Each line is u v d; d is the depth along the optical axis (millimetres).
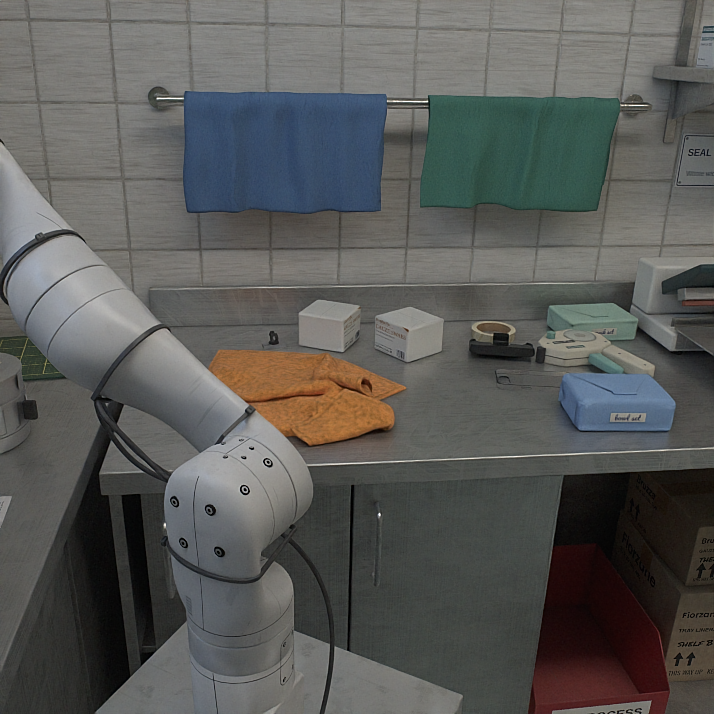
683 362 1571
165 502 596
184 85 1534
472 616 1347
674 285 1591
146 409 651
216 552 572
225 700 636
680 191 1741
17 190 687
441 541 1276
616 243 1771
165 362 628
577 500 2018
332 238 1689
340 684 799
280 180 1539
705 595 1673
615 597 1834
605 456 1217
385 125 1610
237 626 601
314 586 1281
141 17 1478
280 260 1695
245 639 611
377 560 1231
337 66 1554
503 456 1197
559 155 1575
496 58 1584
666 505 1752
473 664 1390
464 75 1589
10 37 1464
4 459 1154
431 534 1268
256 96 1472
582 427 1271
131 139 1561
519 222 1725
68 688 1122
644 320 1693
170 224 1636
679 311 1690
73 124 1537
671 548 1738
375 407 1254
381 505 1235
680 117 1675
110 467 1140
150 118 1550
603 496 2023
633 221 1755
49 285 618
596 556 1932
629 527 1924
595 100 1551
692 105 1582
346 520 1238
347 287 1713
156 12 1477
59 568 1093
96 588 1337
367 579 1289
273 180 1533
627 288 1794
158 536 1209
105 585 1411
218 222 1647
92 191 1592
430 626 1344
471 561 1300
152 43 1498
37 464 1143
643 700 1600
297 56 1538
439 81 1588
